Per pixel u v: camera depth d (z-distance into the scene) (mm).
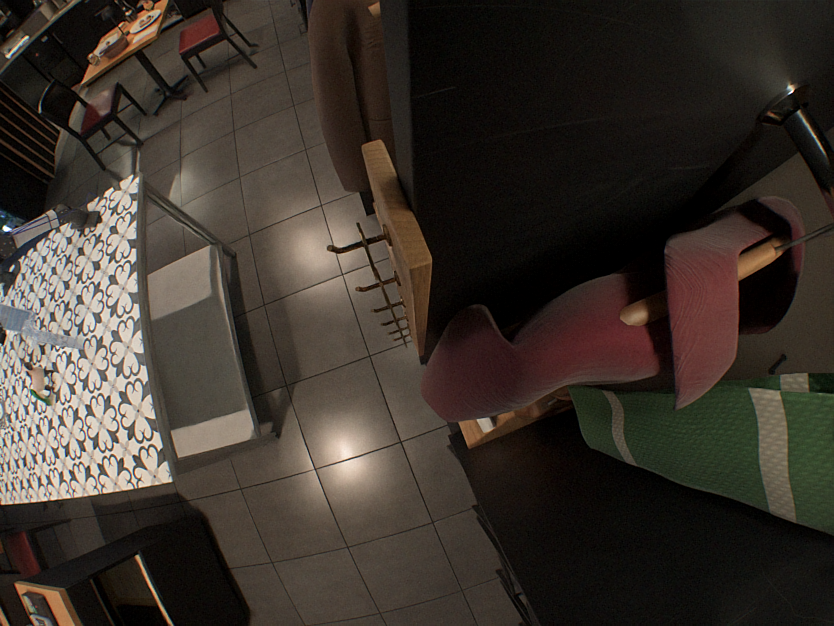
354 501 1546
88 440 774
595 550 343
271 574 1449
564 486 575
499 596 1422
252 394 1656
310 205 1867
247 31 2286
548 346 218
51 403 795
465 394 347
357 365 1685
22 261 919
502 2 58
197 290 1531
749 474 218
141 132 2070
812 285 305
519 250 279
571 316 225
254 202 1882
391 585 1446
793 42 68
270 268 1793
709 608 160
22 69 1498
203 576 1220
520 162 138
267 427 1622
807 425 153
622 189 213
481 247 236
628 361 216
